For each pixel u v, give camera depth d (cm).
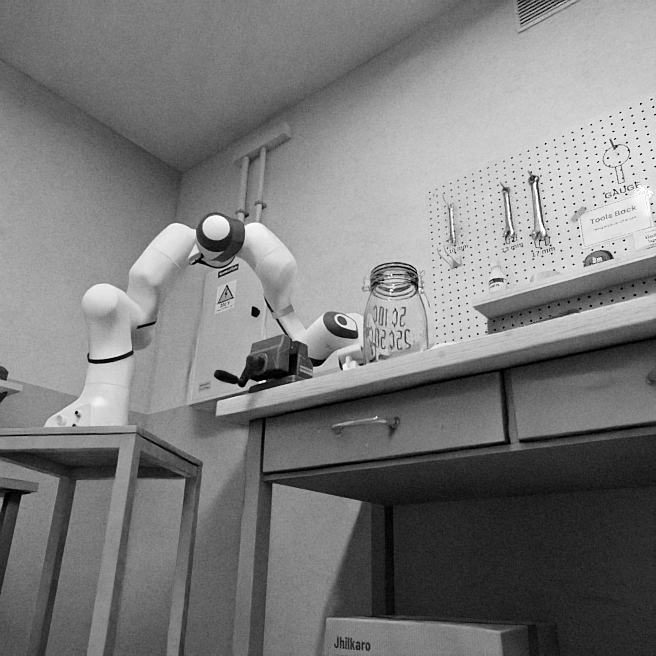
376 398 114.0
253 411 128.4
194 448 234.9
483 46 204.9
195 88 259.3
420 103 215.6
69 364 239.8
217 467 222.9
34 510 216.5
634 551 129.5
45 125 256.1
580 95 174.3
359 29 230.1
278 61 245.0
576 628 131.9
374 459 110.9
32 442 125.1
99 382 143.3
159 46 239.5
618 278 144.6
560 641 133.1
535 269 163.3
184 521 148.6
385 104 227.6
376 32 231.2
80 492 231.3
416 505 166.1
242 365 213.7
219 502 216.3
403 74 226.4
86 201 263.4
